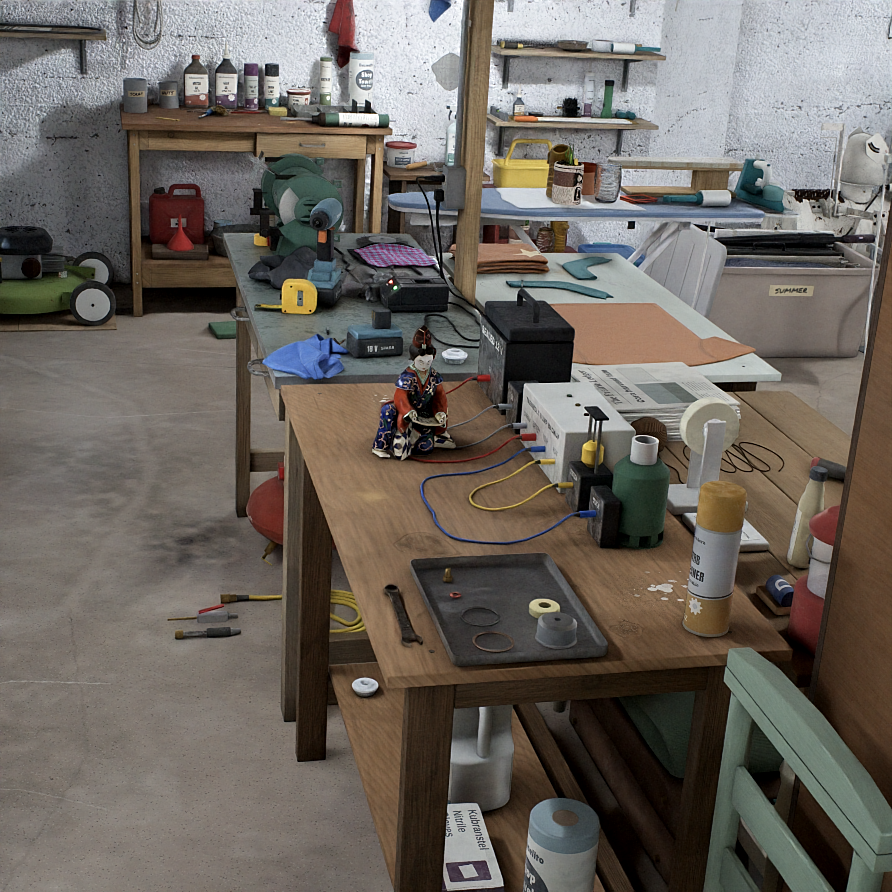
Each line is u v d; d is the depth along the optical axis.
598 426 2.505
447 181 3.634
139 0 6.377
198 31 6.482
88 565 4.060
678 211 4.654
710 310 5.896
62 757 3.181
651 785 2.941
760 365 3.484
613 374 3.166
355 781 3.160
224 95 6.498
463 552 2.269
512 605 2.106
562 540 2.332
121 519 4.358
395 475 2.547
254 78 6.496
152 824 2.977
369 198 6.935
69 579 3.974
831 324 6.282
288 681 3.327
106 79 6.469
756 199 4.875
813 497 2.431
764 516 2.675
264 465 4.397
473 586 2.156
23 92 6.404
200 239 6.604
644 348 3.545
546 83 6.932
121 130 6.566
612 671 1.978
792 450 3.008
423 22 6.691
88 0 6.329
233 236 4.154
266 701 3.445
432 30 6.716
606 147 7.111
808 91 8.180
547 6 6.796
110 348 5.896
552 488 2.533
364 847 2.946
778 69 8.091
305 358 3.069
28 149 6.498
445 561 2.209
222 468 4.777
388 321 3.173
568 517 2.316
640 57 6.728
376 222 6.418
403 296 3.495
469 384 3.037
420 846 2.061
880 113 8.322
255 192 4.034
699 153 7.872
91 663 3.563
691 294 6.062
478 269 4.140
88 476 4.650
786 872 1.796
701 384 3.136
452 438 2.685
